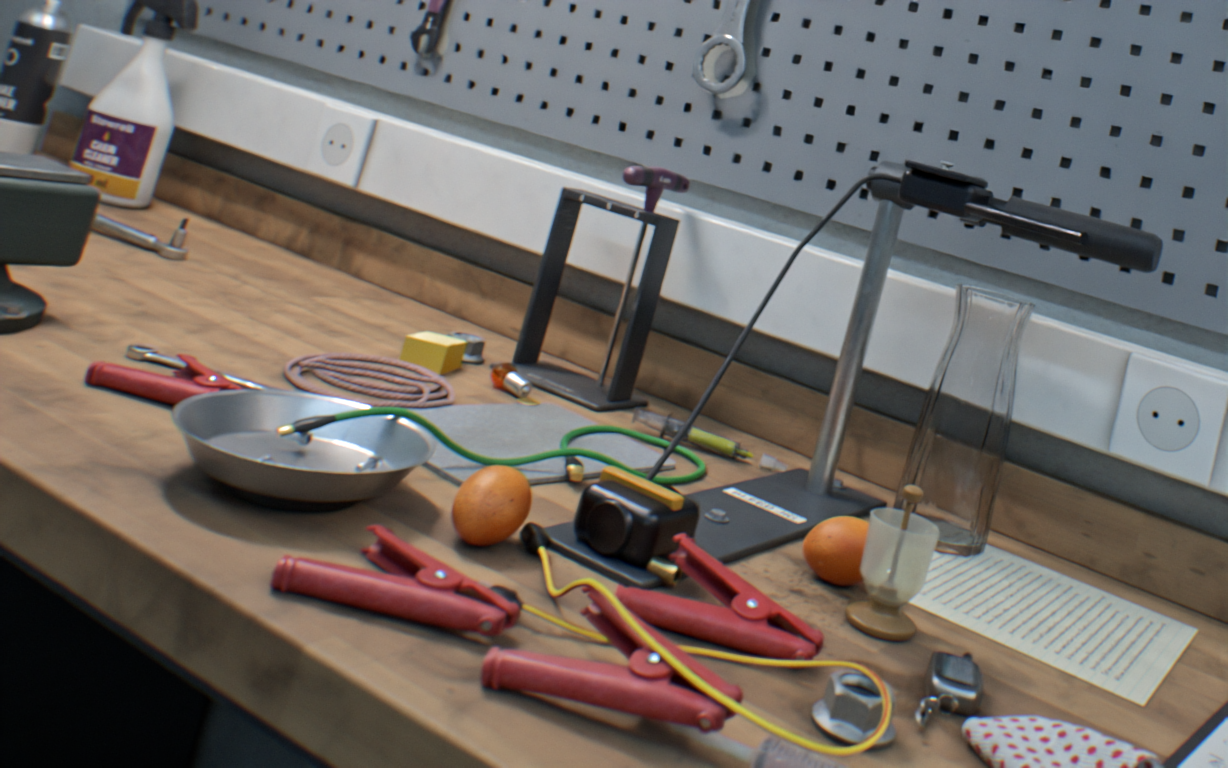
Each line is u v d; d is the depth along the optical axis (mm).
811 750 533
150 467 693
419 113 1438
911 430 1090
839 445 995
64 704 1219
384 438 780
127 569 596
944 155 1135
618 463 893
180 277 1169
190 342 962
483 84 1384
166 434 751
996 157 1113
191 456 684
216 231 1449
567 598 668
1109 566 998
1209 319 1009
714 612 661
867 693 616
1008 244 1092
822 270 1122
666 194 1272
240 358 955
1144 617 911
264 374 930
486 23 1401
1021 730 617
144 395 801
